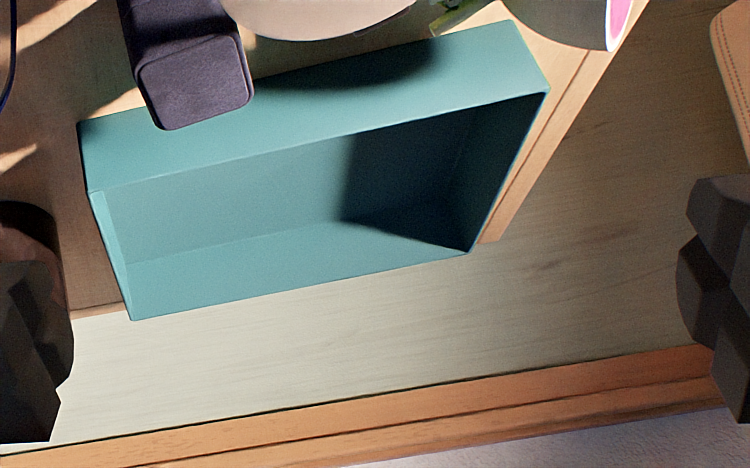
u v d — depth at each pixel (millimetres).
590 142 698
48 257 488
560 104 477
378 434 587
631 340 610
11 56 353
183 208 522
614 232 654
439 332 639
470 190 499
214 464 597
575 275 642
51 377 101
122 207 513
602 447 577
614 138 695
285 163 491
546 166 694
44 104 422
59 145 454
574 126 708
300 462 591
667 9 751
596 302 629
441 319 643
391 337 643
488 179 469
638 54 733
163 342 675
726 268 70
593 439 581
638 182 672
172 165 409
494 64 394
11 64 355
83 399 662
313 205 538
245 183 505
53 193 495
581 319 624
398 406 603
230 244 569
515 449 587
